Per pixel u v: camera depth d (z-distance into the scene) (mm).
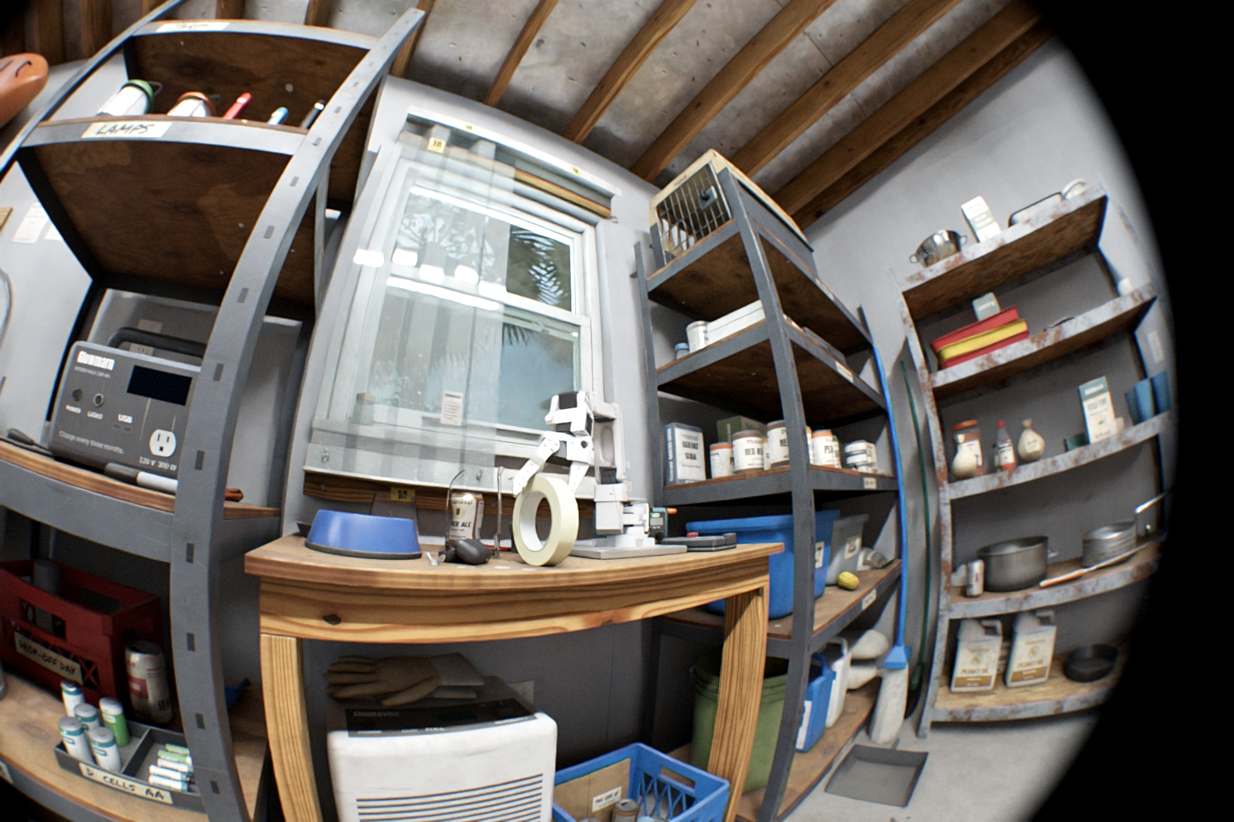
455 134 1077
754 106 1289
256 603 587
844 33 779
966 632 597
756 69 994
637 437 1141
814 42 885
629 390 1174
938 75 663
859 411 1402
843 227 1531
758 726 623
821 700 714
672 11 855
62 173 229
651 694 862
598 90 1286
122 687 243
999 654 477
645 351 1181
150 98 311
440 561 409
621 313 1249
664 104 1367
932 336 1102
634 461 1113
